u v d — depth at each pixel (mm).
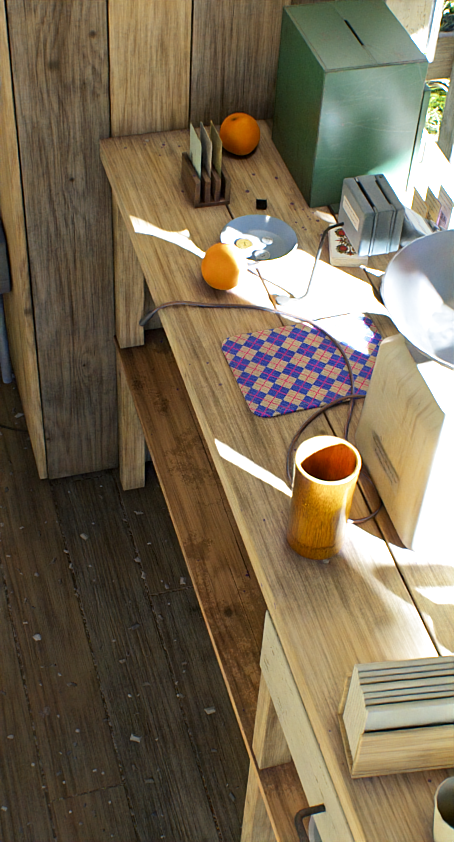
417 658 1267
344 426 1652
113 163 2055
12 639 2441
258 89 2129
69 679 2384
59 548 2606
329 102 1854
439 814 1186
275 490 1565
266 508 1544
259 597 2011
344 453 1439
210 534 2098
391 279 1389
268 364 1724
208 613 1984
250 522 1526
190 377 1704
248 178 2044
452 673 1254
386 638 1416
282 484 1573
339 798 1310
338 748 1314
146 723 2325
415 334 1371
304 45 1882
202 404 1667
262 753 1762
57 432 2600
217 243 1917
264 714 1697
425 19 2081
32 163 2105
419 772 1299
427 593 1464
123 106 2075
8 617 2477
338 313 1814
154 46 2011
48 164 2116
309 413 1665
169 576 2569
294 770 1797
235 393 1685
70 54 1978
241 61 2079
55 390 2509
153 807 2207
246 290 1841
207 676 2404
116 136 2114
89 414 2588
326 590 1459
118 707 2346
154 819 2192
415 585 1471
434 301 1431
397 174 1995
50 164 2117
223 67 2077
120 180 2022
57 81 2006
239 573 2043
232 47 2054
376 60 1845
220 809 2211
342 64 1832
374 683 1245
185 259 1885
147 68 2036
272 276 1867
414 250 1424
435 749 1269
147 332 2451
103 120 2084
